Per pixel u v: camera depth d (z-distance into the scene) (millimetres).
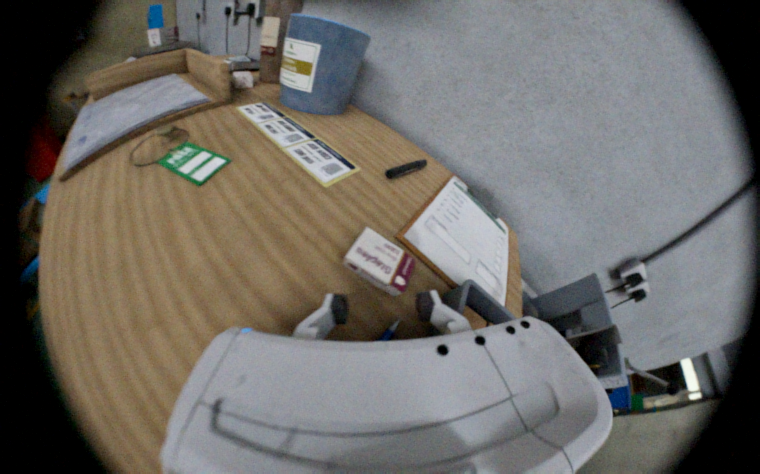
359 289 161
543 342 58
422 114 394
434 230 252
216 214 130
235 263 120
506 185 394
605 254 297
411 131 439
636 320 264
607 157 198
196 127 162
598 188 245
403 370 58
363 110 460
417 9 212
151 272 70
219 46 461
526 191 371
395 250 180
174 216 102
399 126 445
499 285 252
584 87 157
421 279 199
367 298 160
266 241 144
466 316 159
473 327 155
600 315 182
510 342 63
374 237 178
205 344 75
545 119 250
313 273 150
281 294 127
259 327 104
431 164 396
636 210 189
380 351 67
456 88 313
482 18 177
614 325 116
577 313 250
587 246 328
